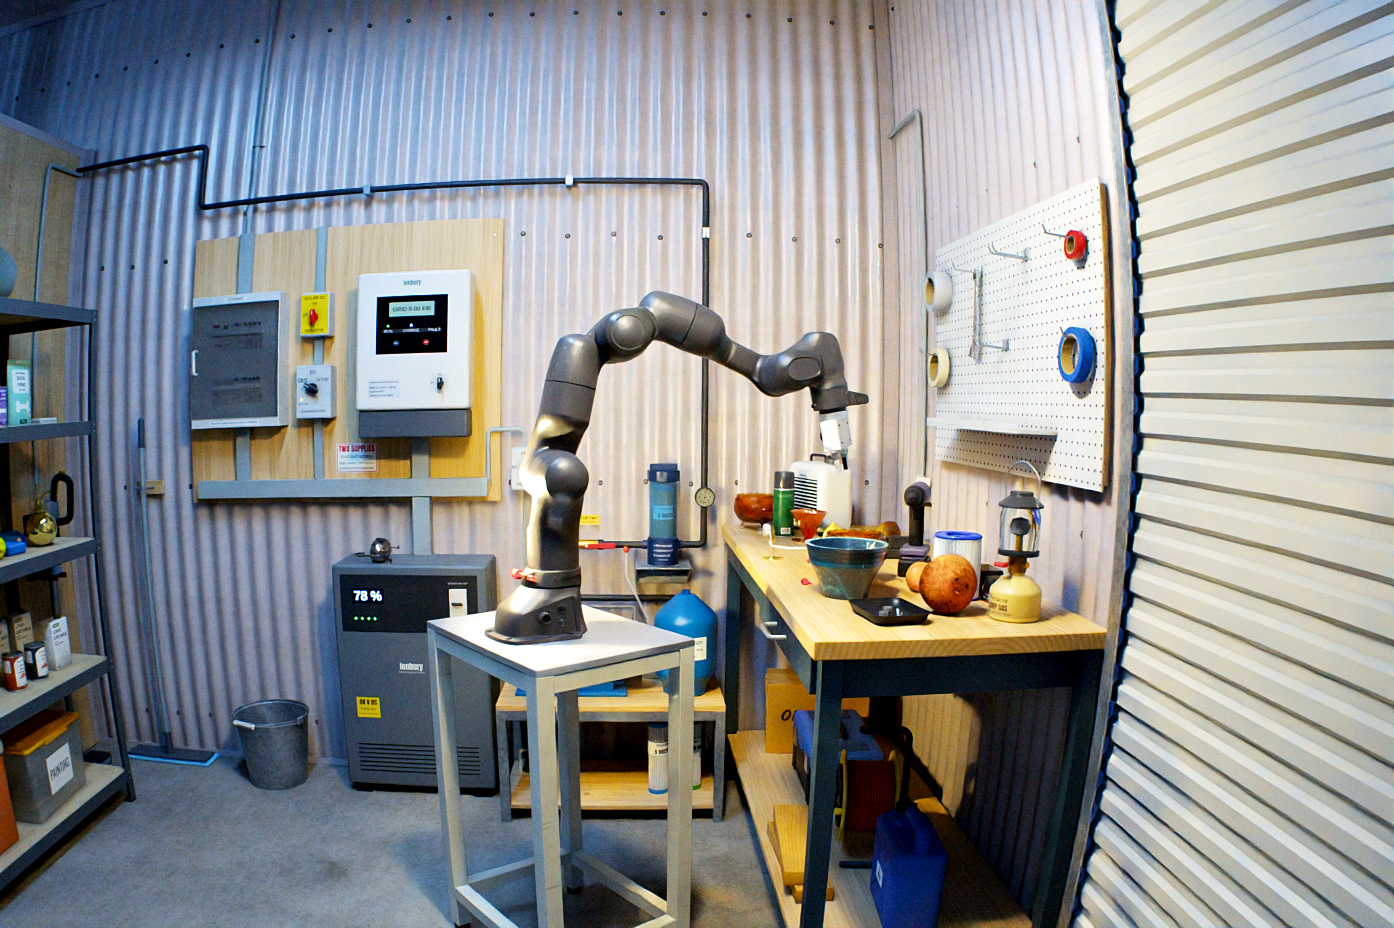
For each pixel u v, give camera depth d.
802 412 3.073
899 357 3.011
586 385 1.863
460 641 1.889
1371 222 0.786
